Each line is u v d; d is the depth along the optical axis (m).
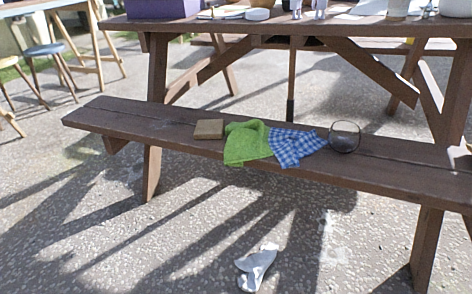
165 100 1.427
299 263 1.026
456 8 0.776
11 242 1.224
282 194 1.319
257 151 0.862
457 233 1.076
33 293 1.023
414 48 1.403
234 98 2.218
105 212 1.320
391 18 0.840
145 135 1.004
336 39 1.205
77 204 1.381
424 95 1.245
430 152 0.794
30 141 1.932
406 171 0.739
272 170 0.833
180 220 1.242
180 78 1.549
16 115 2.301
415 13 0.882
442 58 2.533
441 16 0.829
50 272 1.086
